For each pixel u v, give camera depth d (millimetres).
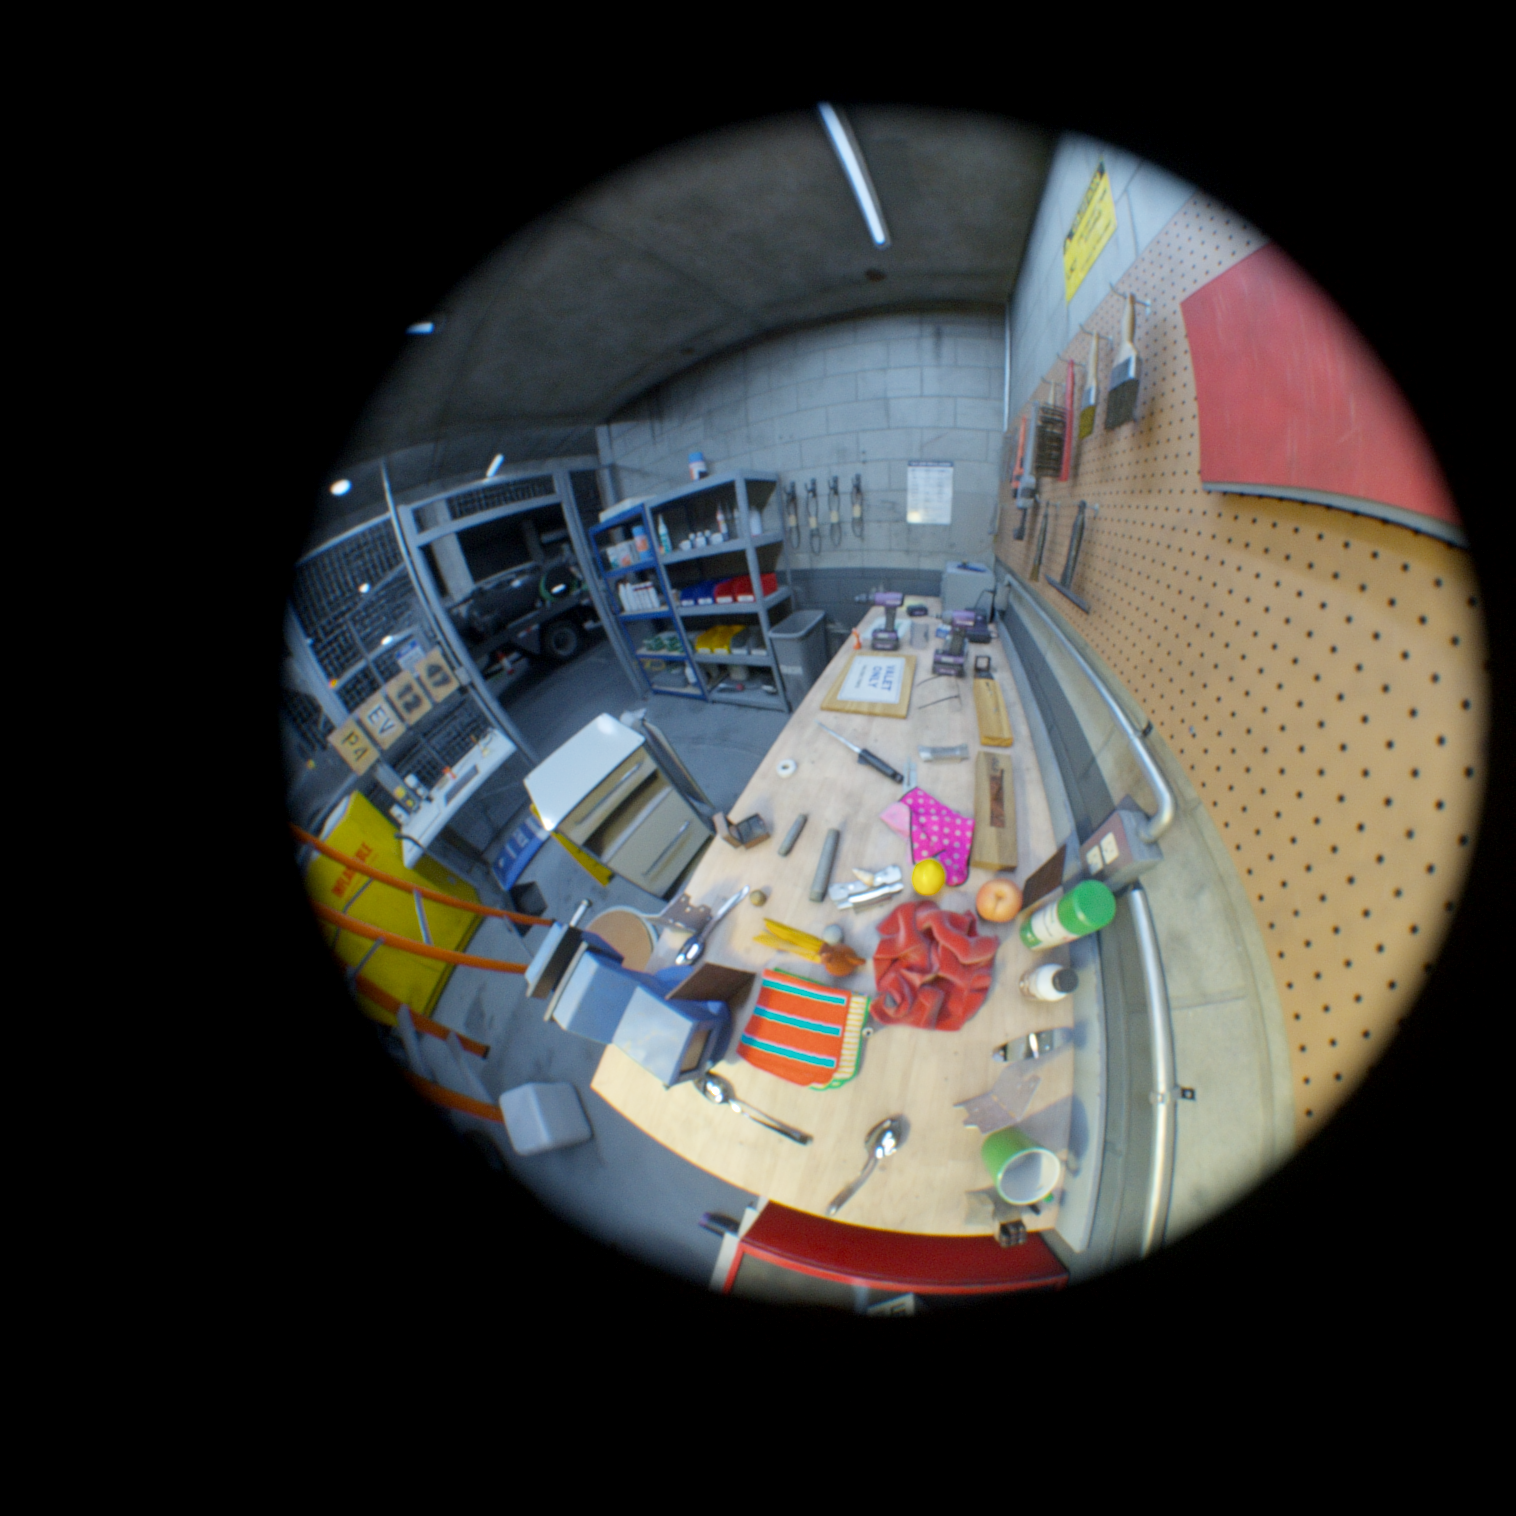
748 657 2036
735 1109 156
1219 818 162
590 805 643
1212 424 100
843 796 643
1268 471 72
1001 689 987
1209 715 194
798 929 406
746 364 1046
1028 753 735
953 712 886
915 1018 288
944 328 827
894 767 712
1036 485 739
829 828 552
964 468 1370
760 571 2043
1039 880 390
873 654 1168
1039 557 679
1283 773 103
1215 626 185
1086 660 521
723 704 2448
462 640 1678
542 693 2798
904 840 549
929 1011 277
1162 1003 138
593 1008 148
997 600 1275
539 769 661
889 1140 140
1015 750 746
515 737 1213
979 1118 136
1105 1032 191
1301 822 78
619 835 775
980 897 406
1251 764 137
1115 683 411
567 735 2057
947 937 354
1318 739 75
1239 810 141
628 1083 134
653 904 1044
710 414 1278
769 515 1751
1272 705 120
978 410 1128
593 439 3776
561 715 2338
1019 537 817
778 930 393
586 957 185
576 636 3760
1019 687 952
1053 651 705
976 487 1427
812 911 434
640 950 492
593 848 711
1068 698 597
